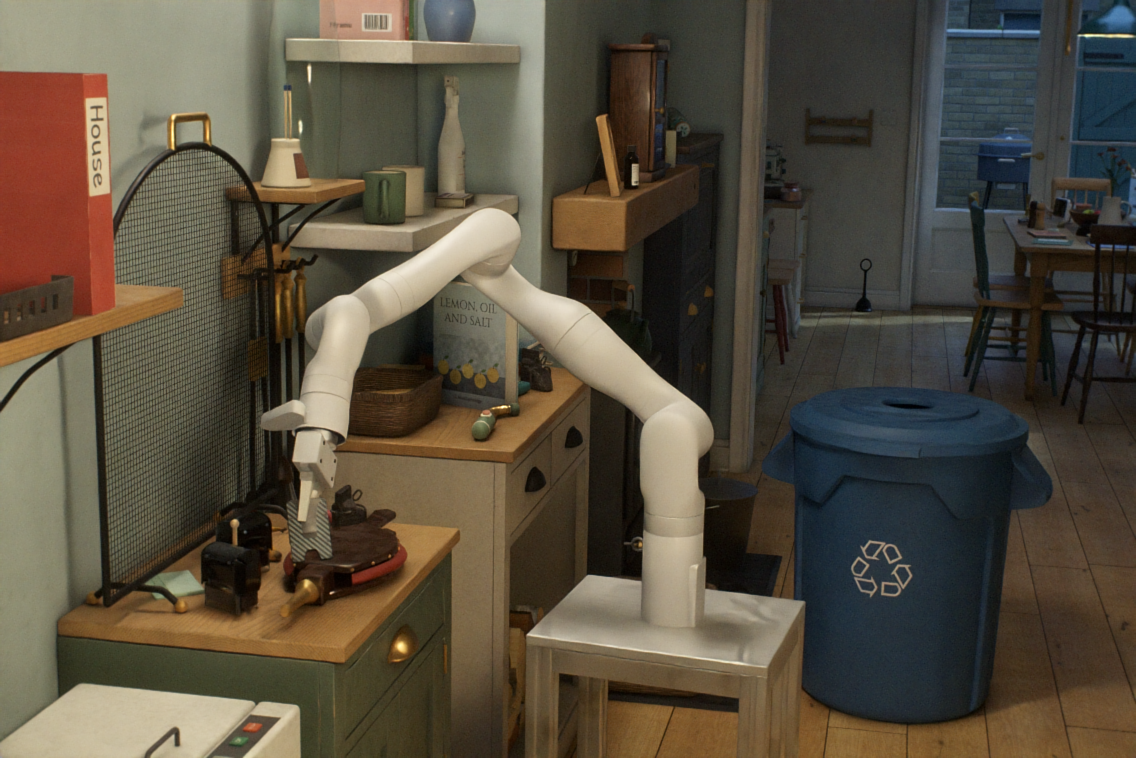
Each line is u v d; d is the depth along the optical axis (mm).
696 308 5478
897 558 3818
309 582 2290
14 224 1835
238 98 2743
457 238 2421
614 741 3786
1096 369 8516
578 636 2383
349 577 2396
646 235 4083
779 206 9260
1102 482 6219
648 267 5228
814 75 10225
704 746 3769
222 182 2699
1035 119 10232
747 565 5087
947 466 3747
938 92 10319
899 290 10370
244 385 2839
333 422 2203
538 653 2394
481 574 3041
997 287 8340
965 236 10468
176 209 2534
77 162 1806
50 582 2218
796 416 3993
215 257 2478
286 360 2900
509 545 3058
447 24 3480
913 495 3778
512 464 3045
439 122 3735
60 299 1766
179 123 2527
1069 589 4946
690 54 6010
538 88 3673
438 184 3630
